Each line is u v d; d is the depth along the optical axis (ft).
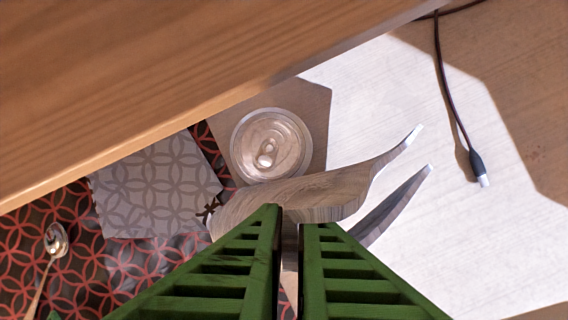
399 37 1.703
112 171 1.654
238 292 0.256
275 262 0.314
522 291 1.657
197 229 1.717
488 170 1.674
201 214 1.664
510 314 1.658
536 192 1.662
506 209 1.667
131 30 0.483
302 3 0.473
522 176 1.666
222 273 0.284
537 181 1.662
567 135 1.660
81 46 0.486
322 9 0.471
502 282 1.662
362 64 1.709
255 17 0.475
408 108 1.695
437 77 1.692
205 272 0.284
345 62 1.713
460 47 1.689
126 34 0.483
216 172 1.728
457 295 1.670
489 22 1.685
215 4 0.478
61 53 0.487
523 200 1.664
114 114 0.482
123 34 0.483
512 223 1.664
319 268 0.276
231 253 0.309
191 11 0.479
